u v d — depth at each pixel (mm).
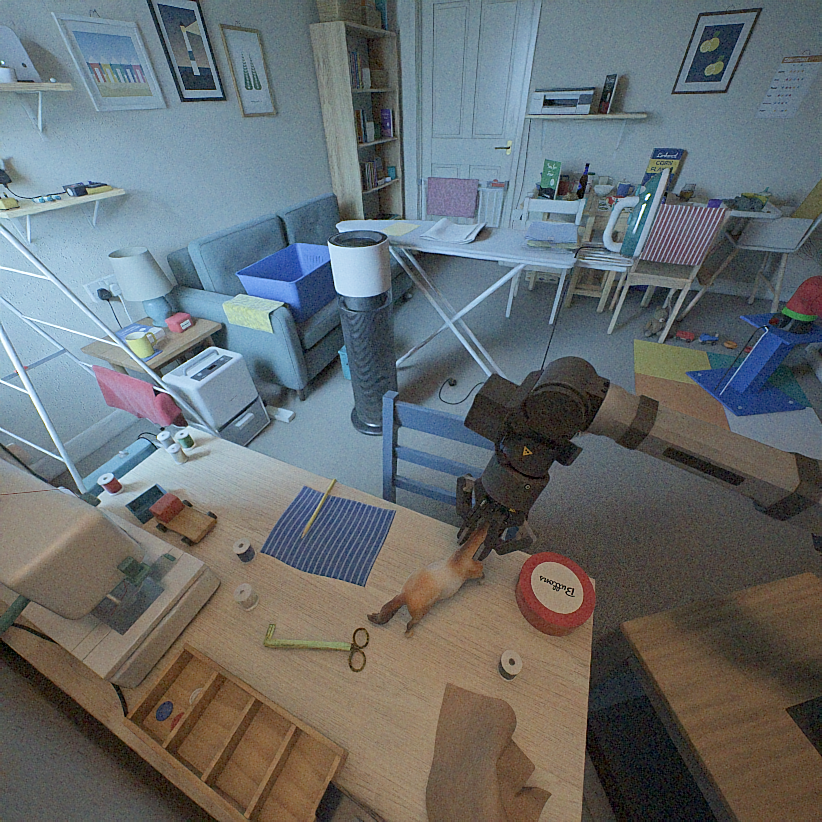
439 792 419
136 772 477
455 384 2236
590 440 1864
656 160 2689
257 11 2096
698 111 2544
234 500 760
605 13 2442
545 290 3266
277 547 677
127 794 404
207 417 1620
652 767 789
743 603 577
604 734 831
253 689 484
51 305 1588
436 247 1503
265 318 1734
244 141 2230
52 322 1606
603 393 345
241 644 559
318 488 778
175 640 565
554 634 552
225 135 2110
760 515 1519
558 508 1566
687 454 320
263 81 2235
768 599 581
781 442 1817
